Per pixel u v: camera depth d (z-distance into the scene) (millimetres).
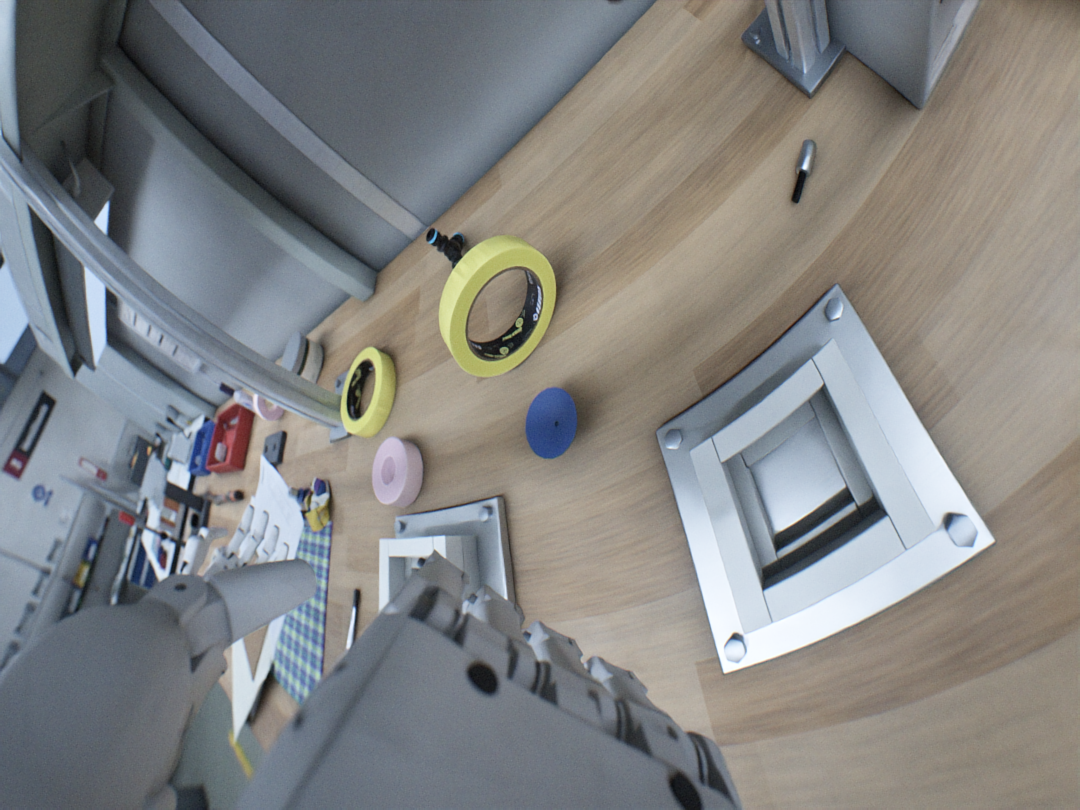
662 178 308
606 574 143
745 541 85
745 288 199
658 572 124
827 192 179
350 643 180
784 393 116
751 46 287
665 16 414
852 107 184
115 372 976
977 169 81
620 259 297
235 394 635
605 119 408
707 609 85
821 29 208
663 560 128
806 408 110
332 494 359
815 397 110
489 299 390
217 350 345
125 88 374
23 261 623
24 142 214
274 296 657
